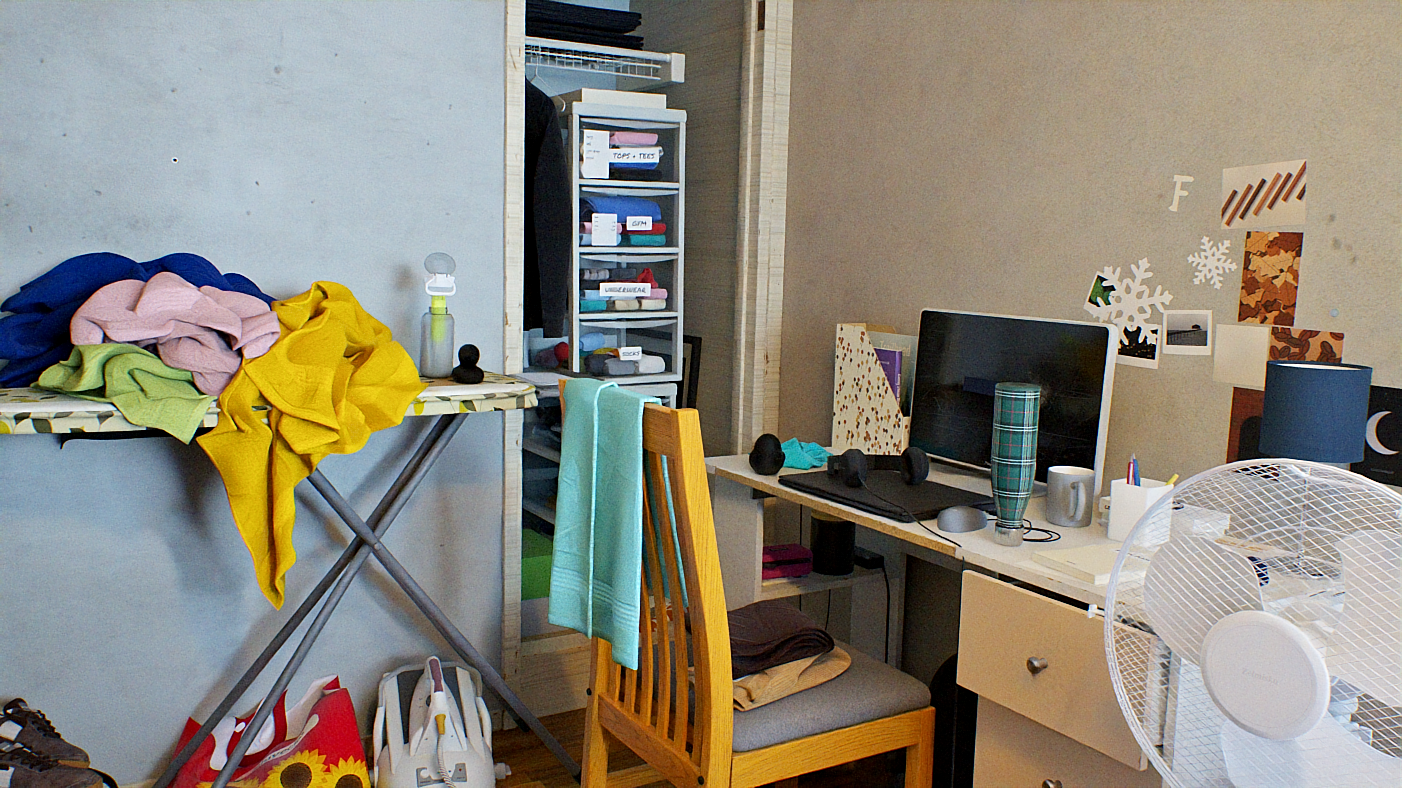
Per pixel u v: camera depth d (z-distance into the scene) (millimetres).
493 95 2627
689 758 1865
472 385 2317
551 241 2958
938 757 2182
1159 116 2070
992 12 2405
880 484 2223
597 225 3087
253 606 2483
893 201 2696
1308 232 1843
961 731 2130
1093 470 2070
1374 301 1758
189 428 1936
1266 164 1897
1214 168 1980
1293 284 1866
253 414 1962
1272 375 1719
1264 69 1895
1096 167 2193
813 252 2971
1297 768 1203
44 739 2115
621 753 2702
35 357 2141
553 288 2972
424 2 2520
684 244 3454
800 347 3037
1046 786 1695
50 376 1971
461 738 2382
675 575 1837
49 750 2095
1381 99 1737
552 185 2953
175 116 2291
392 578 2638
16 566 2239
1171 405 2073
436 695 2345
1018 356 2235
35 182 2180
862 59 2771
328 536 2550
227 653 2467
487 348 2692
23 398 1964
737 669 1947
